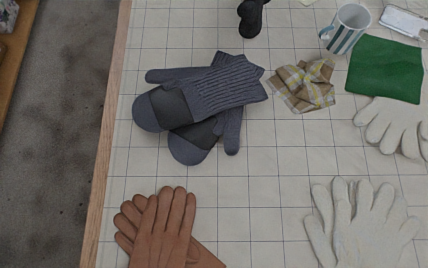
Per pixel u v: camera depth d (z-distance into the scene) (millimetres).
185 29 724
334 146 615
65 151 1513
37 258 1327
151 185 583
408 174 593
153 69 628
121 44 708
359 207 550
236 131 604
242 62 627
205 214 563
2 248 1341
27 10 1741
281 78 665
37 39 1770
